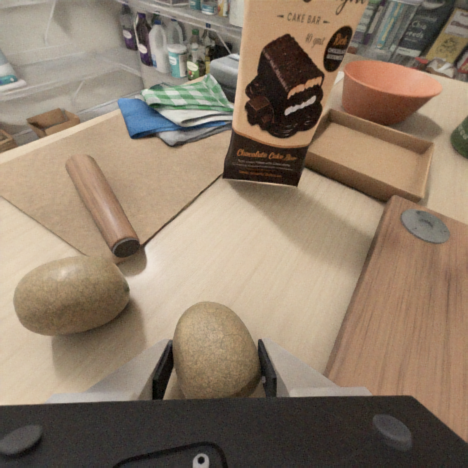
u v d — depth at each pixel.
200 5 1.258
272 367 0.096
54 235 0.176
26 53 1.459
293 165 0.208
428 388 0.122
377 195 0.233
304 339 0.145
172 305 0.151
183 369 0.097
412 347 0.134
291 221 0.206
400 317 0.145
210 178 0.228
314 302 0.161
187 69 1.537
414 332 0.140
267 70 0.150
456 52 0.999
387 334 0.138
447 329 0.143
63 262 0.113
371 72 0.370
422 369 0.128
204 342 0.095
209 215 0.202
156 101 0.270
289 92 0.159
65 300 0.105
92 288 0.110
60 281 0.106
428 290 0.159
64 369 0.124
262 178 0.230
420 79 0.345
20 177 0.206
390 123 0.329
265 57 0.145
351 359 0.127
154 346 0.109
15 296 0.105
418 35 1.023
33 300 0.103
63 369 0.124
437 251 0.181
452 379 0.126
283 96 0.162
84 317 0.111
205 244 0.183
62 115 1.728
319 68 0.147
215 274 0.168
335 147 0.284
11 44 1.387
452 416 0.116
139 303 0.150
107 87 1.949
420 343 0.136
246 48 0.142
